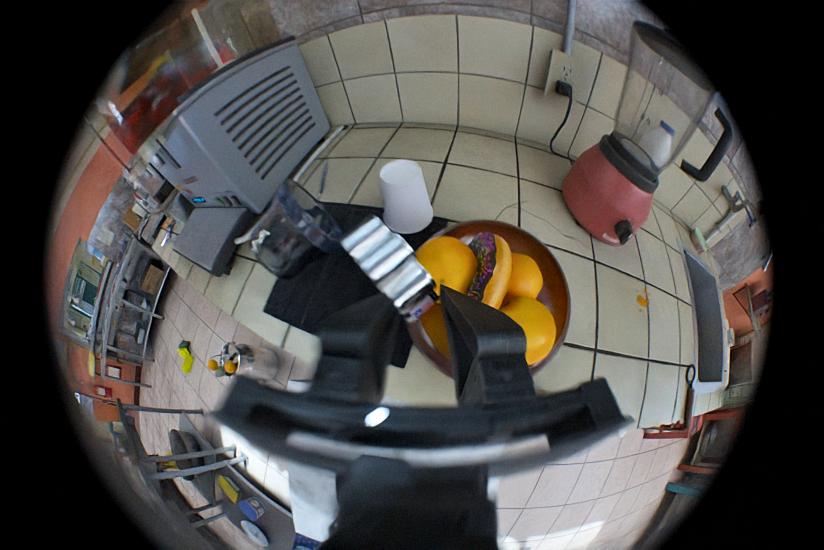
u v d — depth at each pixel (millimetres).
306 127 393
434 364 197
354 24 217
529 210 315
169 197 454
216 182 280
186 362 1160
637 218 189
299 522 249
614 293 239
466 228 264
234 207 358
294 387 400
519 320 164
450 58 273
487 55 240
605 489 499
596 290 247
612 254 263
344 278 302
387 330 118
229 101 186
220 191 311
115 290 727
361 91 398
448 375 192
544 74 226
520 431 65
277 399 58
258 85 217
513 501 672
